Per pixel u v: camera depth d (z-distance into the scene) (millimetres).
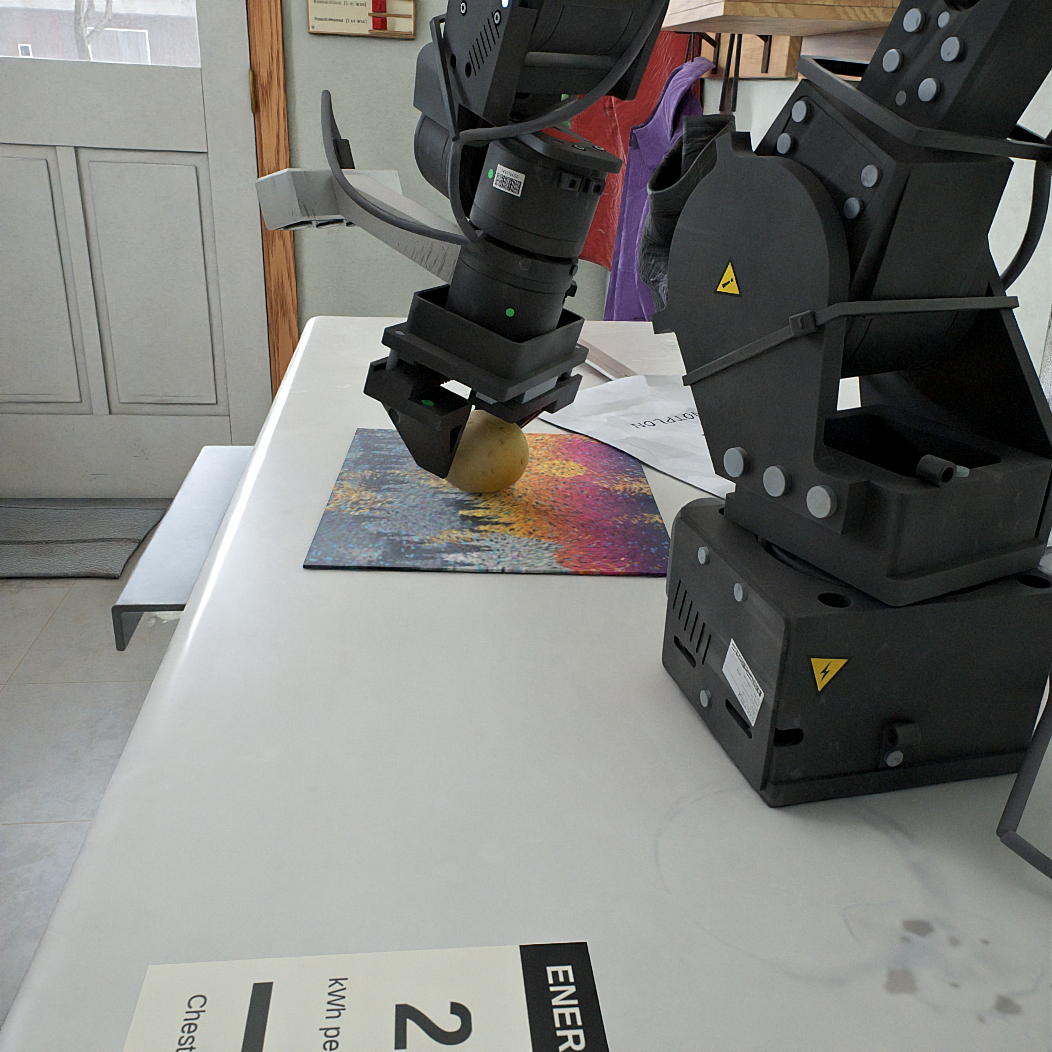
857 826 318
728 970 264
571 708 371
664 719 367
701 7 1039
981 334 339
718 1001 255
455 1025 245
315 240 2525
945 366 353
